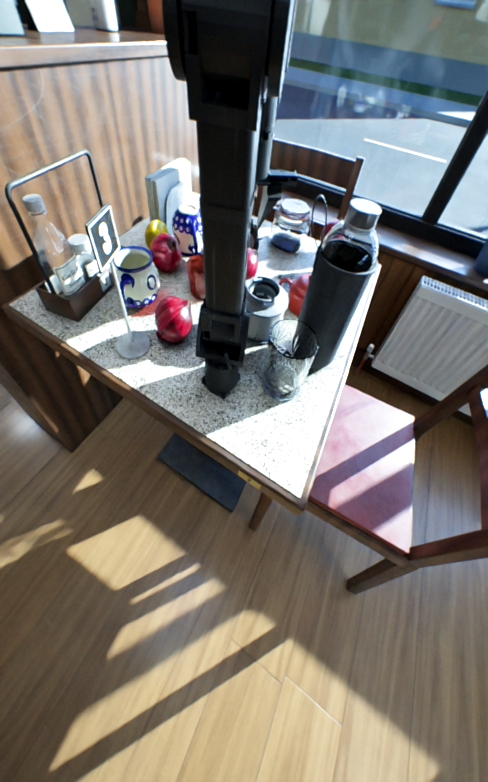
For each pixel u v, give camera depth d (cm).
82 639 83.4
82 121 71.3
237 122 20.4
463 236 113.1
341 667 84.8
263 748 74.3
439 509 115.3
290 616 90.9
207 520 105.3
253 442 42.3
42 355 86.3
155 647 83.8
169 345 52.3
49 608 86.9
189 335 54.2
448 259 111.9
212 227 27.6
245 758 73.0
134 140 86.5
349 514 65.1
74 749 71.5
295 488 38.8
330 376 51.3
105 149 79.4
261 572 97.2
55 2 72.1
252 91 18.8
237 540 102.3
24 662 79.6
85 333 52.2
